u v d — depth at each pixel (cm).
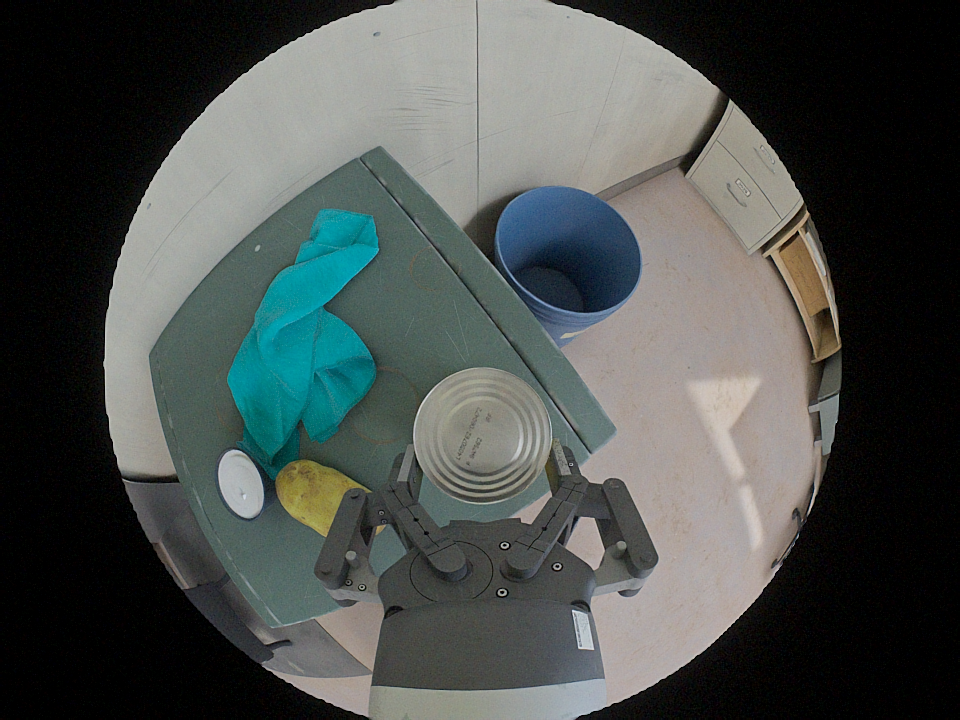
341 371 28.5
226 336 29.7
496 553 11.3
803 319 87.4
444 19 18.3
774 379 89.0
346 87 23.4
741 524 78.3
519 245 81.2
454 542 11.9
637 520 11.7
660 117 61.5
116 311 17.5
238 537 25.2
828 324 76.8
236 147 20.6
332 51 16.7
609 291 74.1
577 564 10.3
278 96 18.5
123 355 23.6
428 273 30.5
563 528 12.0
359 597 10.1
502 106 39.5
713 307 94.8
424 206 32.1
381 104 28.8
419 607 7.2
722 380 89.6
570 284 94.8
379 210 32.1
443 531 12.5
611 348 92.3
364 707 60.7
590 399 28.0
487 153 49.3
